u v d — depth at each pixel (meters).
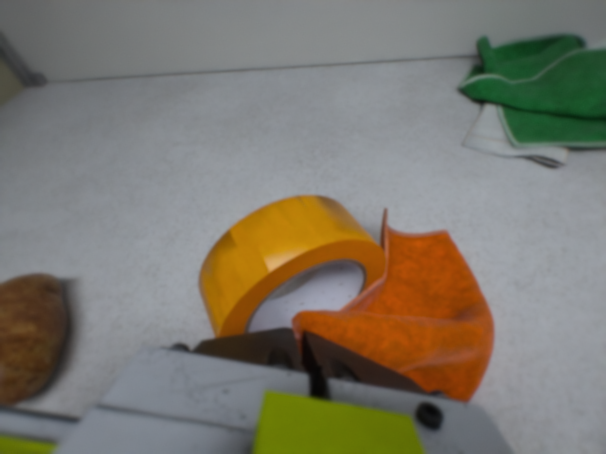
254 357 0.092
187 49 0.520
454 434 0.073
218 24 0.486
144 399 0.064
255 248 0.156
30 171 0.414
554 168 0.316
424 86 0.440
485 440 0.074
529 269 0.250
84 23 0.508
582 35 0.443
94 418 0.057
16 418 0.065
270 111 0.443
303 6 0.455
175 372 0.073
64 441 0.052
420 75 0.460
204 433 0.059
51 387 0.233
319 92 0.461
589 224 0.270
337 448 0.050
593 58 0.366
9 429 0.062
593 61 0.362
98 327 0.259
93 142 0.442
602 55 0.374
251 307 0.158
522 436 0.185
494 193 0.304
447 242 0.263
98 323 0.262
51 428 0.064
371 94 0.442
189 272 0.284
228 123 0.435
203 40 0.507
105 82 0.566
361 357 0.118
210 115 0.454
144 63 0.547
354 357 0.116
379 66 0.491
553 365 0.206
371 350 0.159
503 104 0.377
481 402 0.197
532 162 0.324
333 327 0.153
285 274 0.153
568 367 0.204
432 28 0.457
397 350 0.163
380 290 0.239
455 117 0.387
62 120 0.493
